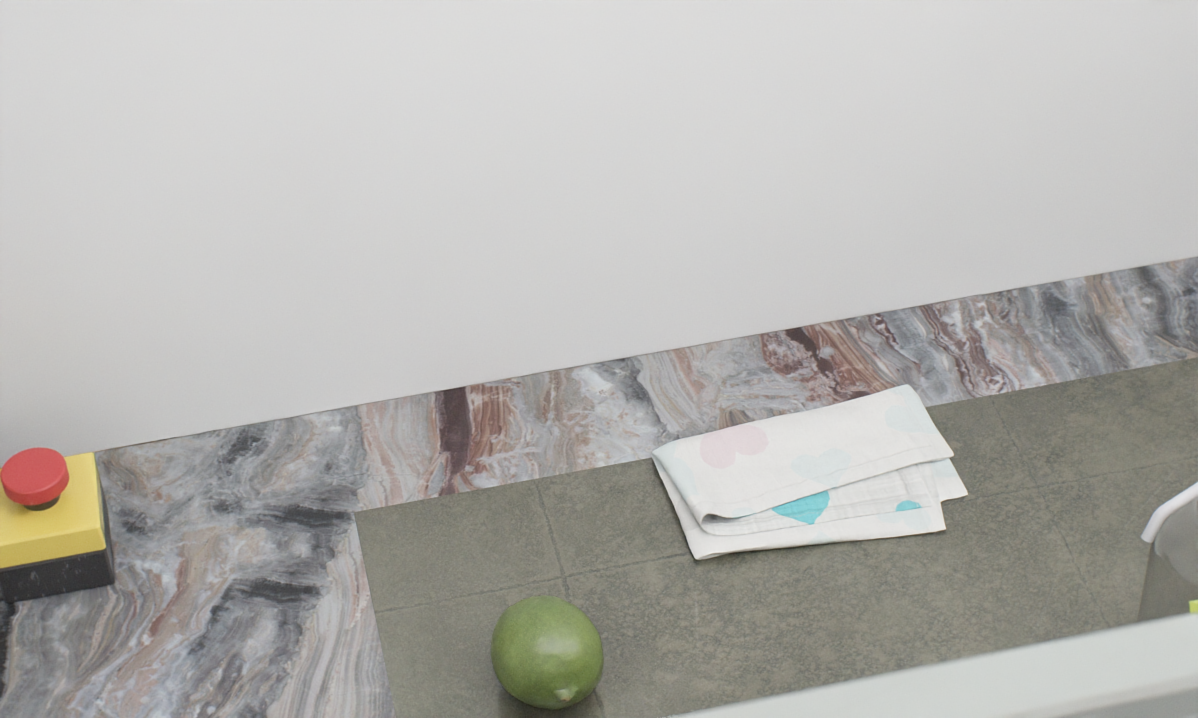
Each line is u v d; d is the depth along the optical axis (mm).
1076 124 1518
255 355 1494
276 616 1404
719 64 1421
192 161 1383
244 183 1402
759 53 1422
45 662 1383
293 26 1336
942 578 1404
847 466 1467
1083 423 1501
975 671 380
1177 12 1474
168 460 1510
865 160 1498
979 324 1579
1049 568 1407
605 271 1512
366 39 1353
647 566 1421
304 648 1384
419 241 1462
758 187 1494
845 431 1490
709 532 1425
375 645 1383
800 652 1365
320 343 1500
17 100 1328
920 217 1542
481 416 1530
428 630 1389
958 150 1510
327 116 1383
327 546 1446
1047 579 1400
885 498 1449
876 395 1513
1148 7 1466
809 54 1431
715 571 1416
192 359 1485
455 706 1344
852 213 1526
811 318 1581
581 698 1322
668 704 1339
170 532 1461
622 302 1534
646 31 1393
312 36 1343
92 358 1466
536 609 1319
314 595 1416
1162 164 1558
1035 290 1603
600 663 1318
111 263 1420
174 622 1403
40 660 1385
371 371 1525
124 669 1377
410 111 1394
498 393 1546
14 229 1387
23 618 1411
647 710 1336
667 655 1367
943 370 1546
